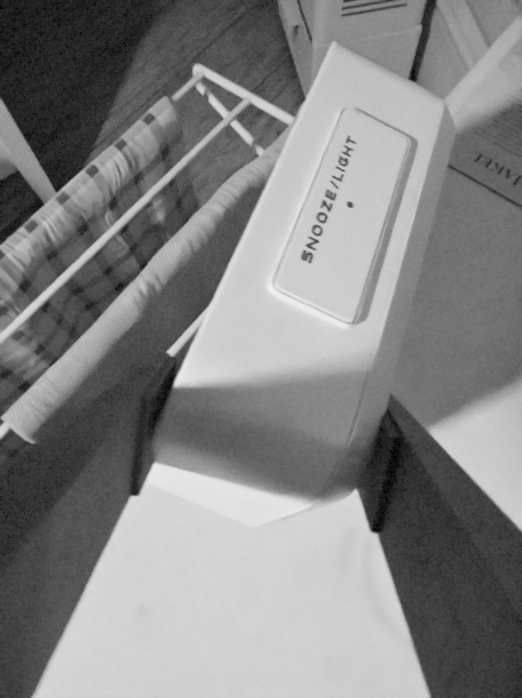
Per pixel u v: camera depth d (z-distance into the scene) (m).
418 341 0.257
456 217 0.281
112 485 0.094
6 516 0.061
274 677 0.208
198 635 0.214
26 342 0.455
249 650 0.211
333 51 0.156
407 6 0.978
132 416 0.102
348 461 0.112
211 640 0.213
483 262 0.271
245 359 0.111
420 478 0.095
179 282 0.421
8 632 0.055
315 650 0.211
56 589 0.070
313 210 0.129
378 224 0.133
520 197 0.283
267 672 0.209
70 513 0.071
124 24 1.290
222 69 1.229
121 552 0.226
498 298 0.264
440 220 0.281
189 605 0.218
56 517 0.065
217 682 0.208
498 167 0.291
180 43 1.262
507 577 0.065
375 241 0.131
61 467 0.073
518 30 0.328
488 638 0.064
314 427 0.110
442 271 0.270
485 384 0.248
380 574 0.220
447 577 0.078
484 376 0.250
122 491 0.105
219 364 0.109
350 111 0.146
